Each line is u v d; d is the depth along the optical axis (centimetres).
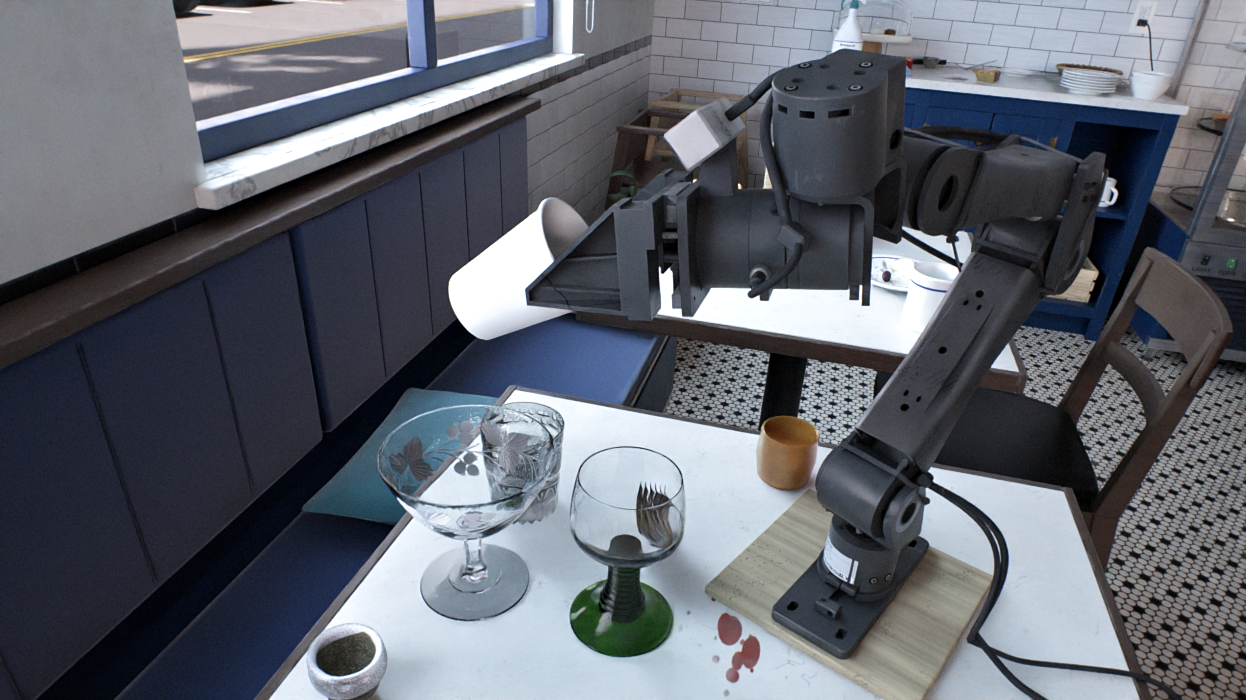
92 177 91.4
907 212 49.8
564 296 49.7
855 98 39.6
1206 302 131.6
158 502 101.8
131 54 93.7
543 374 164.1
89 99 89.3
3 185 81.4
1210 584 186.1
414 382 169.1
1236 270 264.6
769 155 43.4
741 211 46.6
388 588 71.3
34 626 86.6
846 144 41.0
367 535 117.9
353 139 135.1
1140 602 179.7
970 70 310.0
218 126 117.5
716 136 43.2
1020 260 67.9
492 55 205.2
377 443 124.7
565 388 159.5
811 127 40.8
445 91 177.8
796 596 70.4
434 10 172.7
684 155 44.0
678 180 49.8
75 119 88.1
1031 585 76.1
